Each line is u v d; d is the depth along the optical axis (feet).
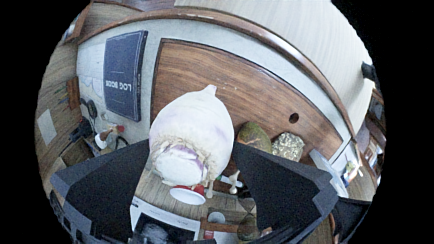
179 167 0.225
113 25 0.286
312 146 0.682
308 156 0.748
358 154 0.448
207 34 0.421
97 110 0.827
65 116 0.550
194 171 0.226
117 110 0.713
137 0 1.128
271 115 0.619
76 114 0.819
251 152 0.230
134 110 0.687
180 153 0.210
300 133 0.644
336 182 0.366
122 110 0.704
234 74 0.529
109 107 0.708
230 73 0.529
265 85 0.529
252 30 0.336
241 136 0.576
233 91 0.583
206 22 0.379
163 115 0.231
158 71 0.564
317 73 0.352
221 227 0.906
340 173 0.845
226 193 1.223
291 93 0.515
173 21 0.377
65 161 0.543
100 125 0.962
